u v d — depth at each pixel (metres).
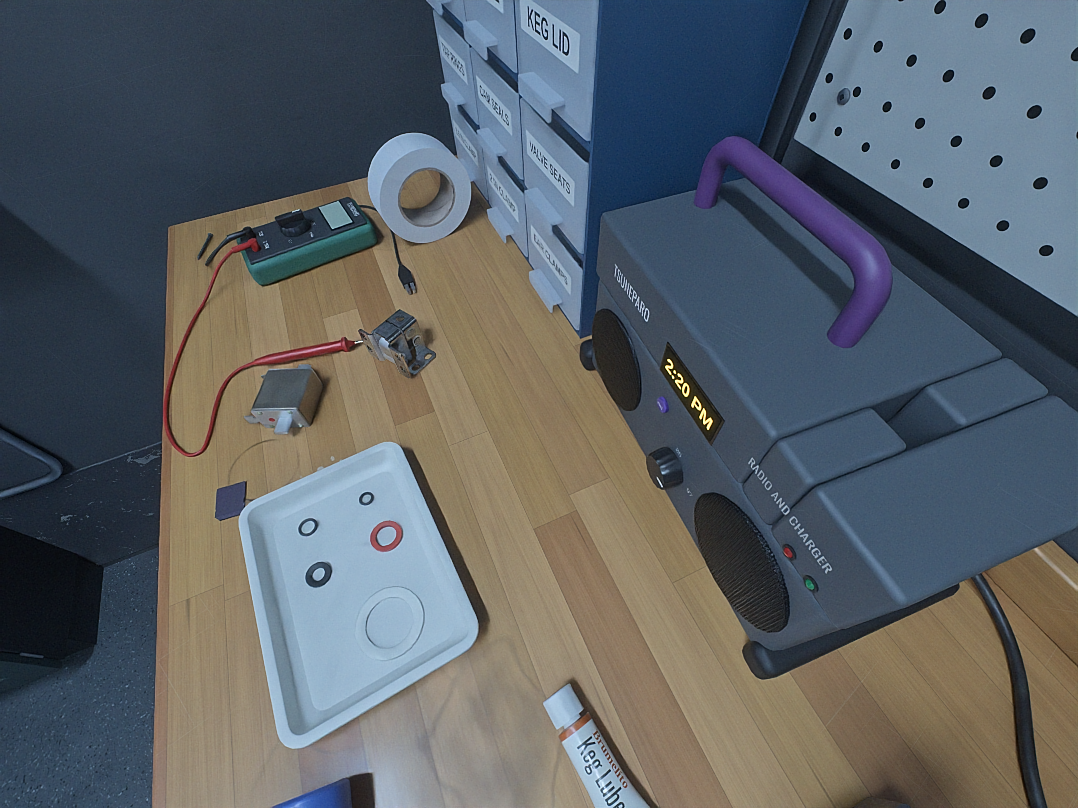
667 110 0.341
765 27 0.324
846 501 0.208
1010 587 0.340
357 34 0.666
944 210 0.293
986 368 0.248
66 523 1.122
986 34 0.247
